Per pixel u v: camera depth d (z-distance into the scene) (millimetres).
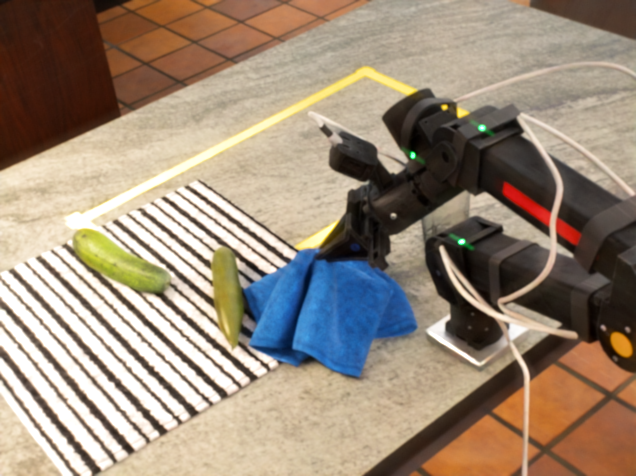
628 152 1479
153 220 1454
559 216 935
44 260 1403
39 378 1216
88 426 1145
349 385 1160
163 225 1442
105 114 2009
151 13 3828
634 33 2803
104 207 1500
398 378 1161
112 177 1565
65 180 1571
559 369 2158
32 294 1346
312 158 1552
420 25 1876
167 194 1512
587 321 957
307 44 1862
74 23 1887
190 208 1469
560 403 2082
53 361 1237
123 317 1289
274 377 1182
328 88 1722
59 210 1506
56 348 1255
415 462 1137
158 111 1716
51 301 1330
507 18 1861
